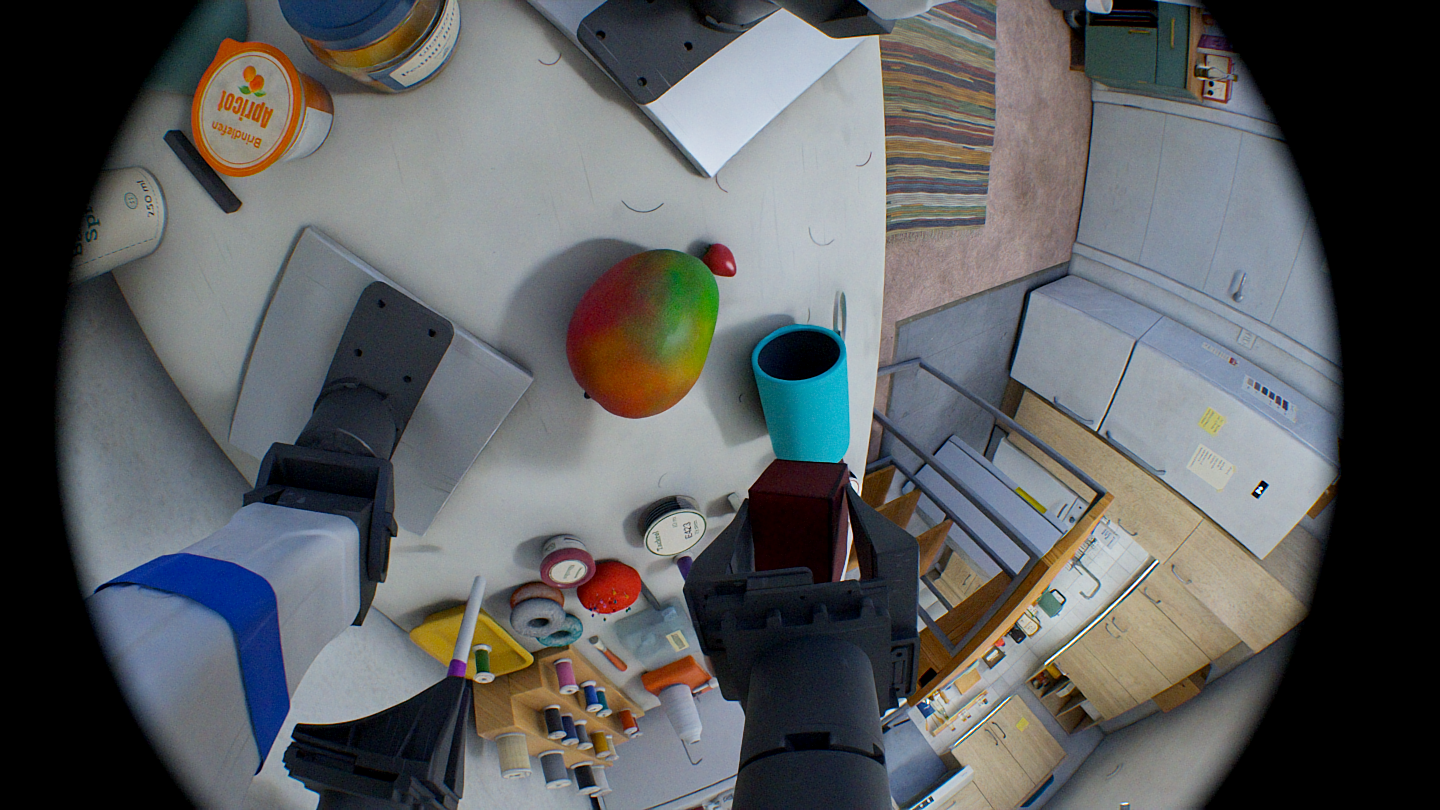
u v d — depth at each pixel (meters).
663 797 0.634
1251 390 0.863
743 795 0.103
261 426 0.218
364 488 0.206
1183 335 1.244
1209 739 0.823
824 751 0.106
